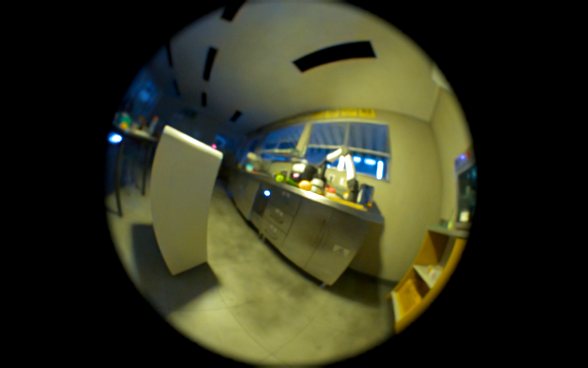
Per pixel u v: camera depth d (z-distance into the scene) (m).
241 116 3.081
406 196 0.578
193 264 0.259
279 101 1.978
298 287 0.521
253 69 0.971
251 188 1.507
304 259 0.712
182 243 0.224
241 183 1.819
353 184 0.521
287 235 0.907
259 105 2.282
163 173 0.146
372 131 1.049
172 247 0.149
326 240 0.669
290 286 0.522
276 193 1.165
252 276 0.524
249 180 1.623
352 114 1.297
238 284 0.374
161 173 0.135
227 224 1.171
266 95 1.817
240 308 0.163
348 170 0.603
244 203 1.542
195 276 0.204
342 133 1.414
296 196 0.979
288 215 0.973
